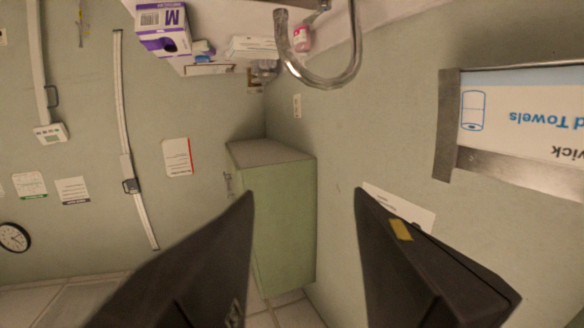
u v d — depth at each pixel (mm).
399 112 400
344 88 569
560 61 85
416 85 343
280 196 766
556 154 103
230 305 59
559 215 134
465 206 275
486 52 198
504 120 149
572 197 120
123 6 810
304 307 1058
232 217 72
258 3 411
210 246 54
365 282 75
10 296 608
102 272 1088
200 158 1328
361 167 556
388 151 451
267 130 1446
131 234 1179
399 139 413
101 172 1004
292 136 1011
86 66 806
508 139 148
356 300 631
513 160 190
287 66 266
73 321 650
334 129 657
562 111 94
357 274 619
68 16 656
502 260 203
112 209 1082
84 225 983
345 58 534
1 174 621
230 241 67
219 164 1399
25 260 750
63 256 911
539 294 144
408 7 279
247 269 81
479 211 248
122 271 1170
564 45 108
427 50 296
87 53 787
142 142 1115
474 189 257
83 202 962
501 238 209
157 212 1254
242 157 863
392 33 360
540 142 116
